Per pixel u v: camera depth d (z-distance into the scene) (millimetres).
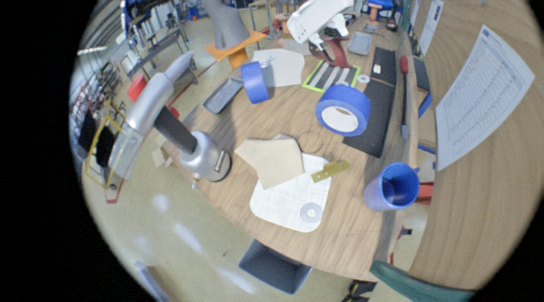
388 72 534
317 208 266
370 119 399
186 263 507
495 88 85
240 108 431
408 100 450
